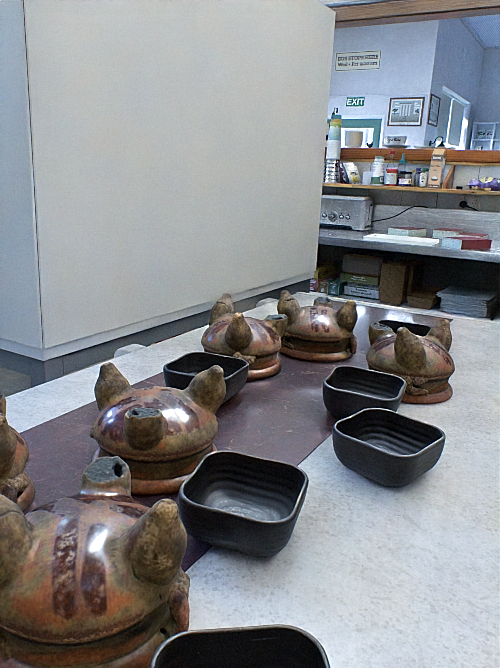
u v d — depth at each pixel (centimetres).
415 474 63.4
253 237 185.1
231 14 154.8
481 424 84.3
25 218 113.6
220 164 162.4
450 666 42.2
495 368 109.9
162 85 136.5
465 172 337.2
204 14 145.2
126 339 143.3
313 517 59.5
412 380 90.0
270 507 58.8
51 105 110.9
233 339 94.6
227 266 174.7
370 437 74.0
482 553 55.1
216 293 172.1
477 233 318.0
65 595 37.7
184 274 156.7
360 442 64.6
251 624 45.2
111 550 40.3
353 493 64.4
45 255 115.7
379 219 363.8
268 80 176.5
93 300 129.1
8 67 107.3
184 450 61.9
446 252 282.1
